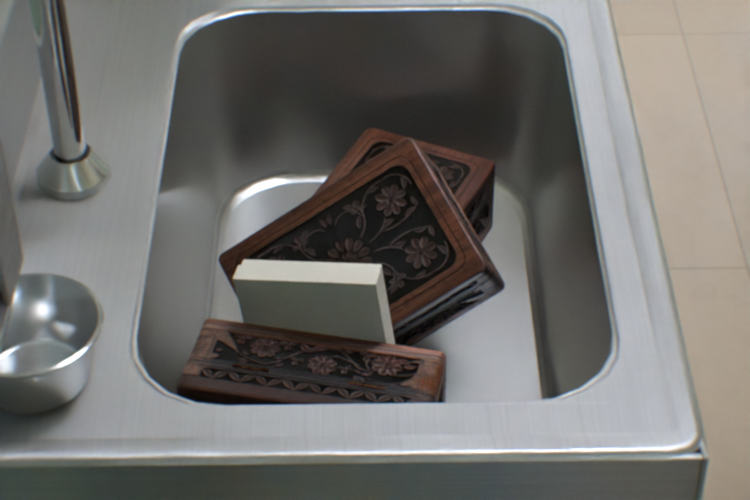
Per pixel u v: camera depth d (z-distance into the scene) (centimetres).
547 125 122.2
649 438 88.8
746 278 228.6
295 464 88.2
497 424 89.9
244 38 124.0
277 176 130.1
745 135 254.3
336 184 108.3
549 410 90.7
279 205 127.8
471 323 117.3
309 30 124.0
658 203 241.6
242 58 124.7
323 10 123.2
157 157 108.8
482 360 114.4
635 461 88.2
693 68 268.6
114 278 99.5
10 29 106.2
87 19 121.9
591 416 90.3
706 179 245.9
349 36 124.3
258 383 97.9
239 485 89.2
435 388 97.6
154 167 108.0
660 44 274.1
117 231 102.9
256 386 97.6
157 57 118.0
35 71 113.9
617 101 113.0
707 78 266.3
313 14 123.3
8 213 71.4
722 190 243.8
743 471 201.2
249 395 97.1
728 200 242.0
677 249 233.5
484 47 124.7
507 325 117.1
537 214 122.8
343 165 121.7
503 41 124.1
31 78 112.5
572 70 116.3
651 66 269.1
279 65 125.5
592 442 88.6
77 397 91.8
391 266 105.9
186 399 91.9
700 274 229.4
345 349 100.1
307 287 98.7
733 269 230.1
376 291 97.8
